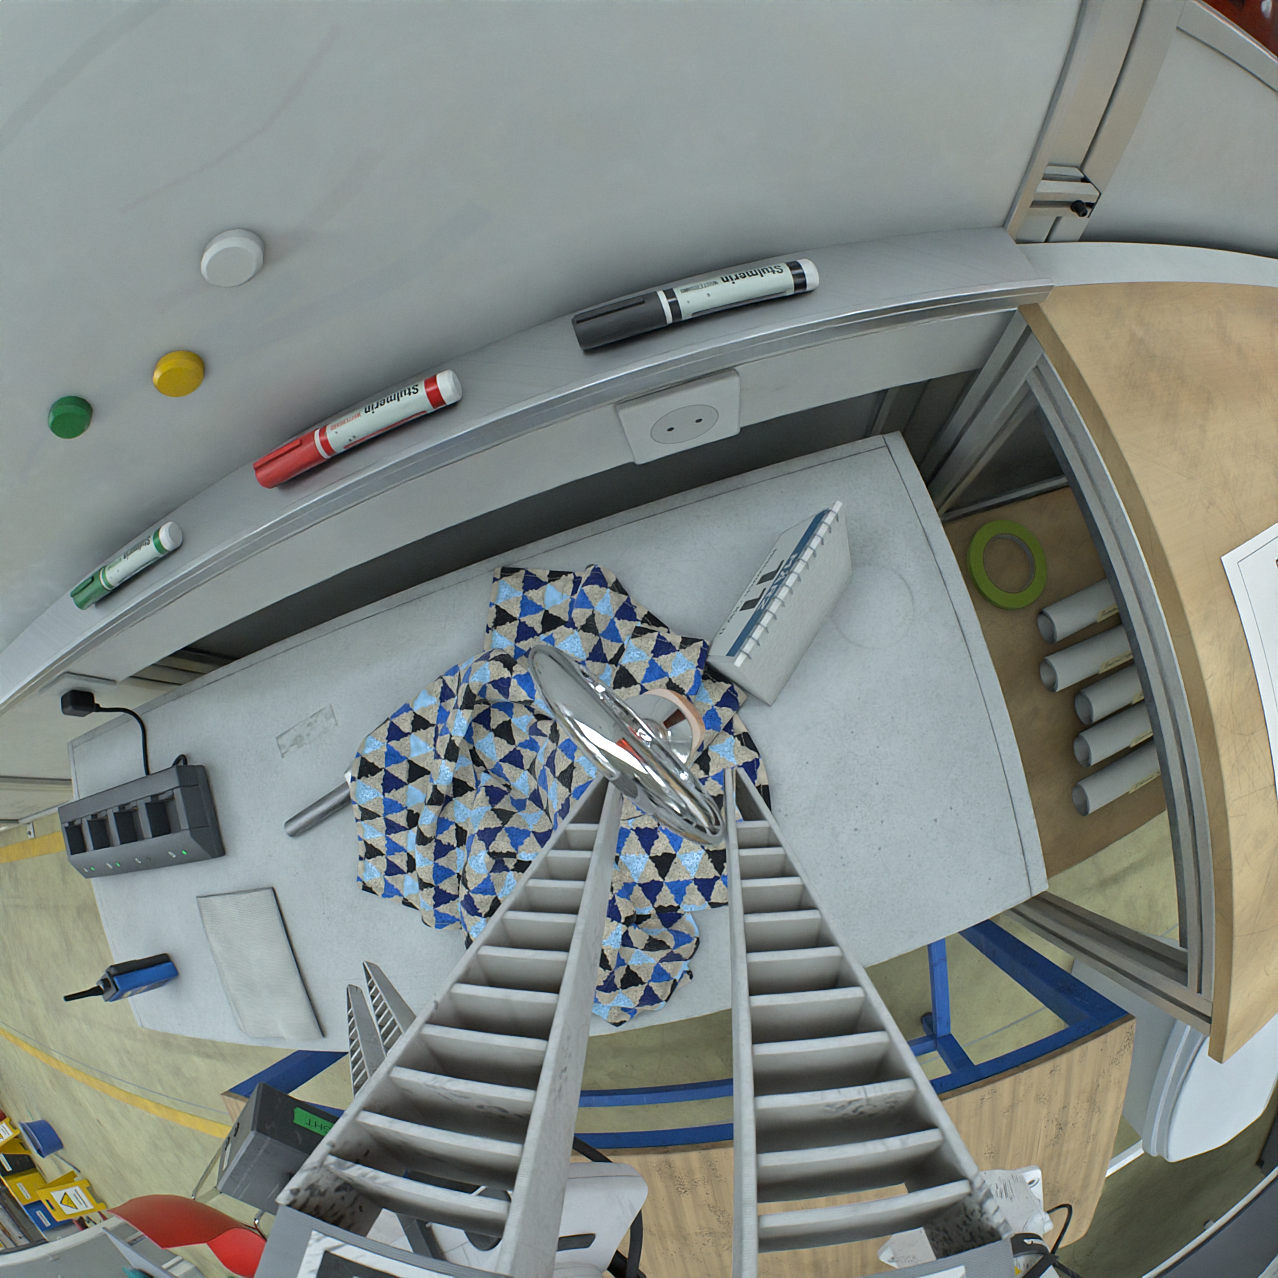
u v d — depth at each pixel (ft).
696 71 0.565
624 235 0.868
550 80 0.538
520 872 1.534
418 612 1.823
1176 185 0.907
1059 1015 1.573
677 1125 3.723
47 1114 4.428
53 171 0.281
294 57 0.364
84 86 0.202
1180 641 0.938
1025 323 1.132
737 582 1.706
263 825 1.787
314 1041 1.634
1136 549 1.028
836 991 0.249
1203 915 0.883
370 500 1.341
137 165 0.376
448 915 1.605
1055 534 2.350
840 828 1.557
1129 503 1.007
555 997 0.260
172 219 0.492
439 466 1.322
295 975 1.649
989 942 2.332
